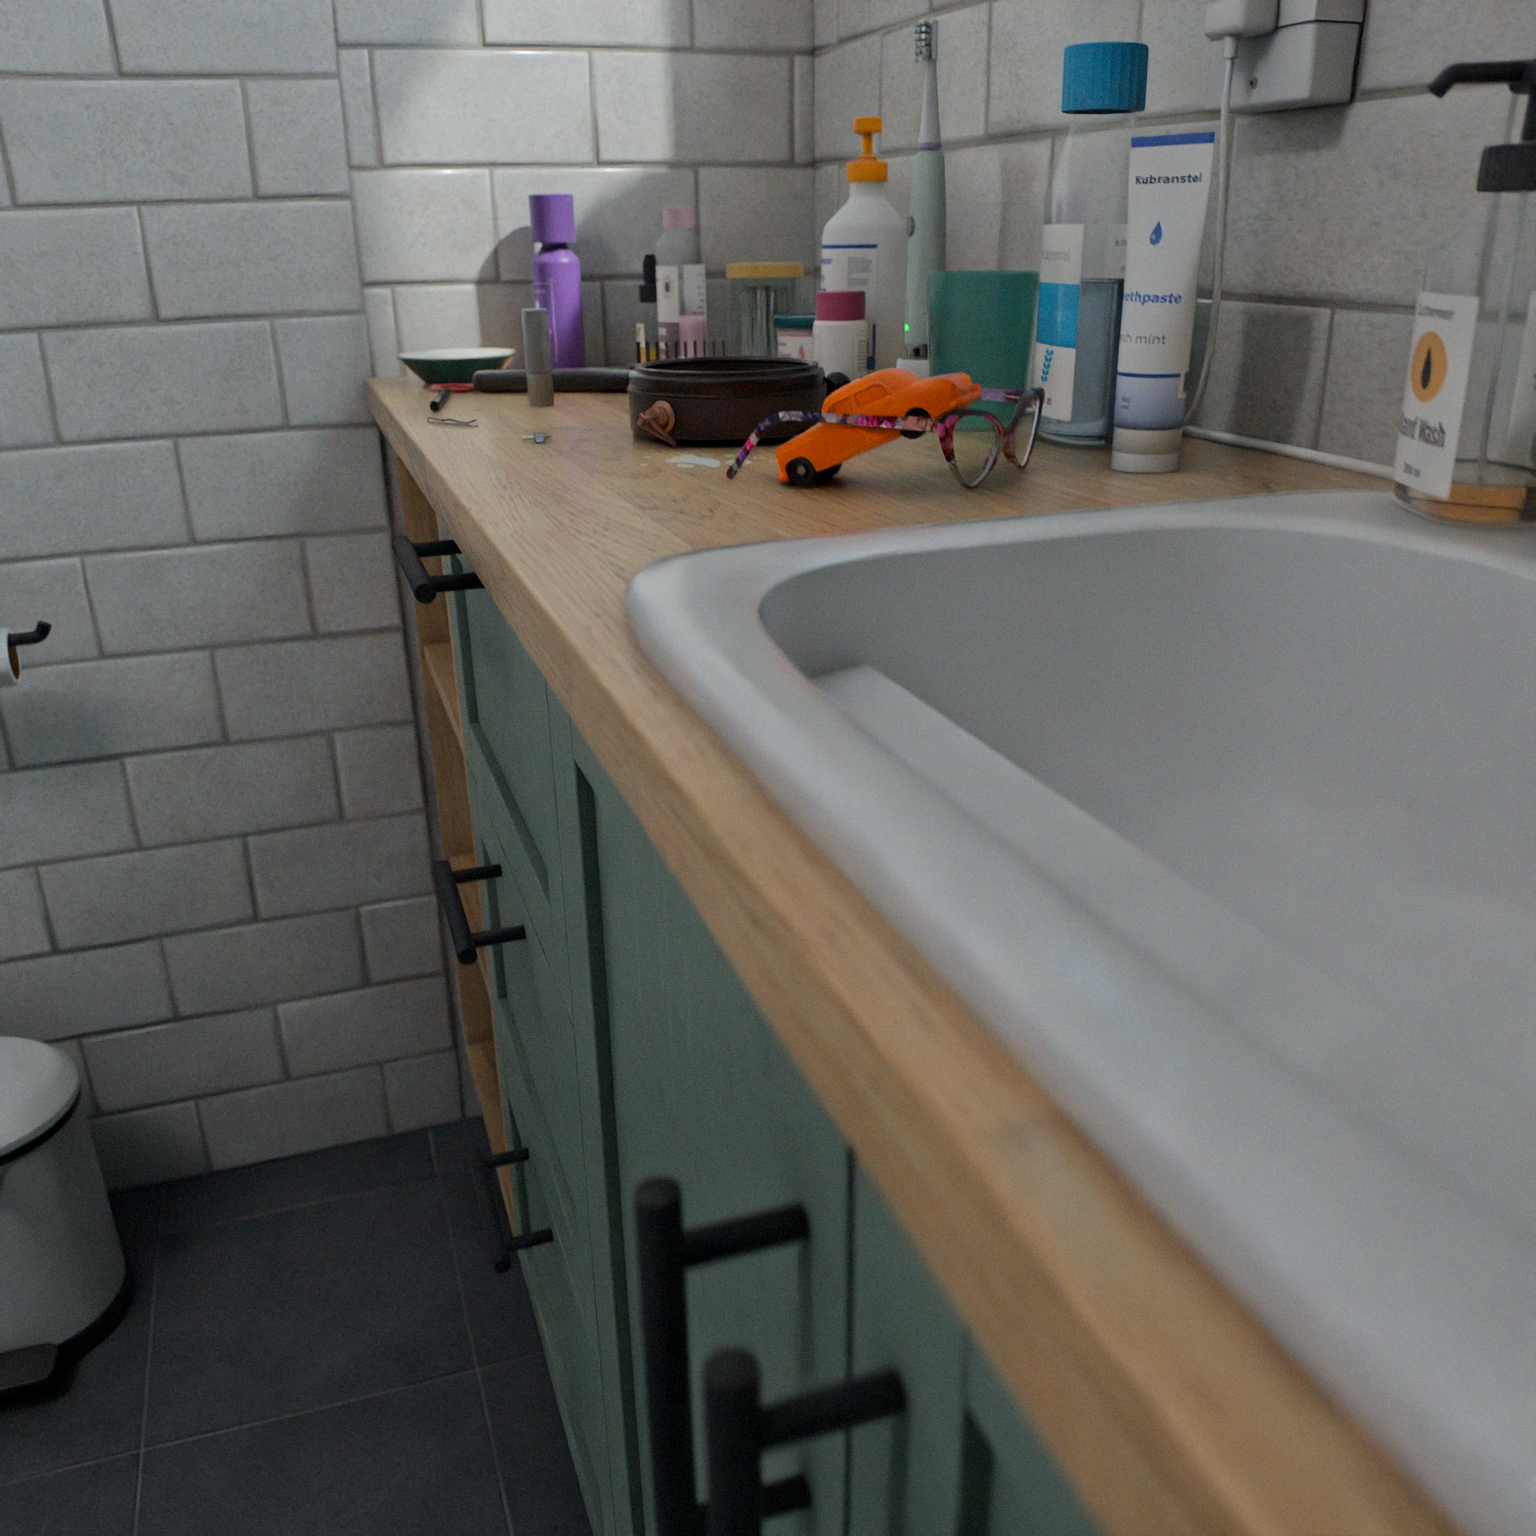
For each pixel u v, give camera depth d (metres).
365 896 1.476
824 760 0.301
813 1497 0.374
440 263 1.272
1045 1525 0.231
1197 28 0.780
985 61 1.013
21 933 1.368
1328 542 0.529
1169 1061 0.190
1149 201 0.684
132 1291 1.356
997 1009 0.215
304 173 1.207
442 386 1.176
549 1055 0.882
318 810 1.424
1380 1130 0.176
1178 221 0.670
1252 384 0.785
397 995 1.531
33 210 1.149
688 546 0.568
